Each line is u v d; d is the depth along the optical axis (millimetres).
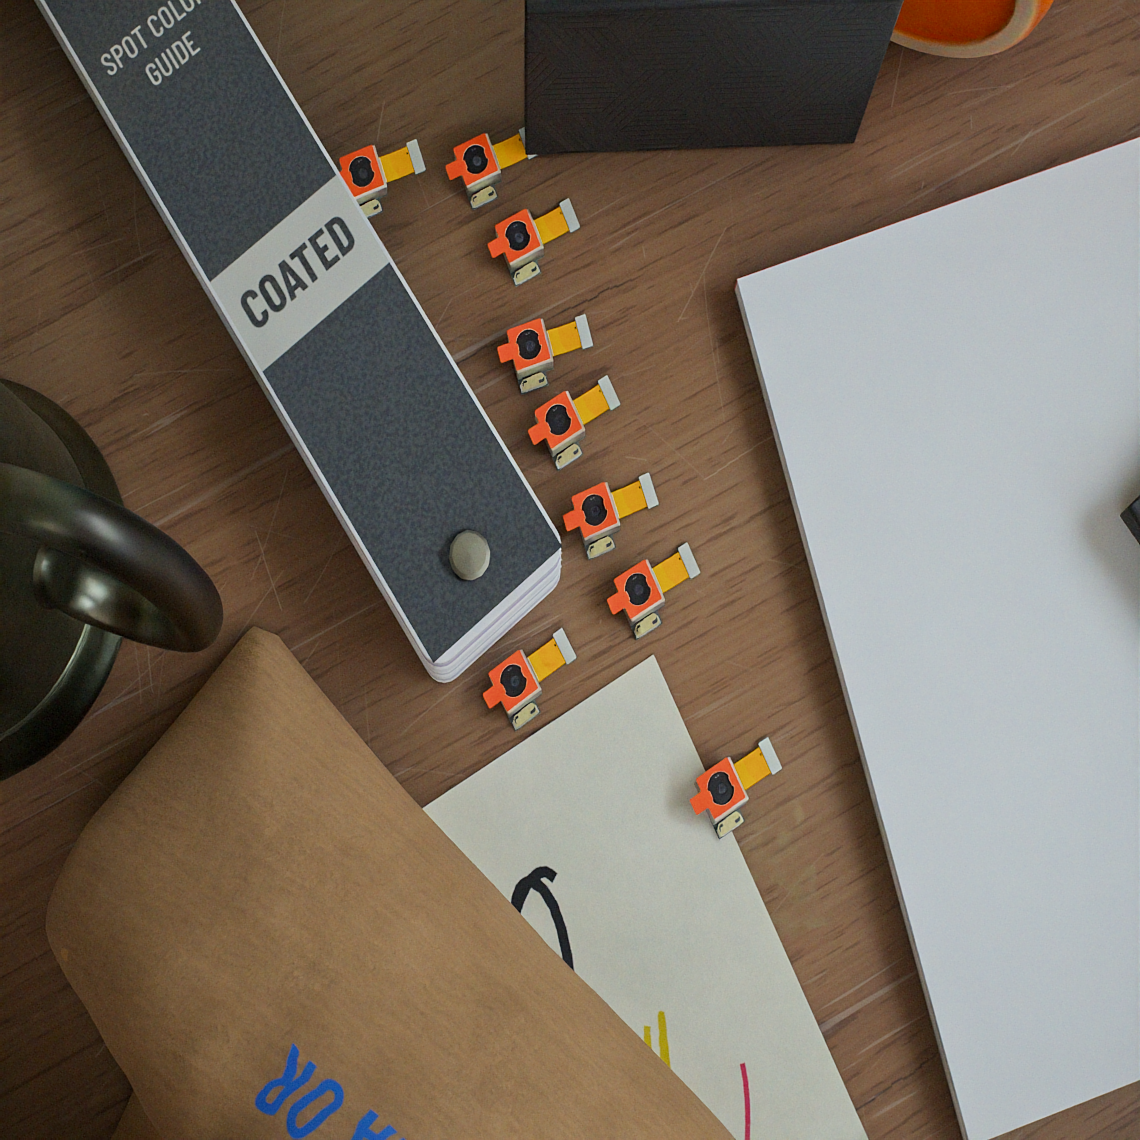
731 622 523
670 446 532
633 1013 502
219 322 538
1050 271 535
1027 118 553
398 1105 437
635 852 510
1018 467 524
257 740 489
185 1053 445
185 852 471
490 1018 461
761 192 547
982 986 497
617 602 517
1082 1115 499
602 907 507
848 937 507
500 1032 459
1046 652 514
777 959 505
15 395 491
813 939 507
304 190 518
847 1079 500
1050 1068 493
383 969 458
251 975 453
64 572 470
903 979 505
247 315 511
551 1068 459
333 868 471
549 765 514
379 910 467
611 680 519
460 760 515
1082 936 500
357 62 553
